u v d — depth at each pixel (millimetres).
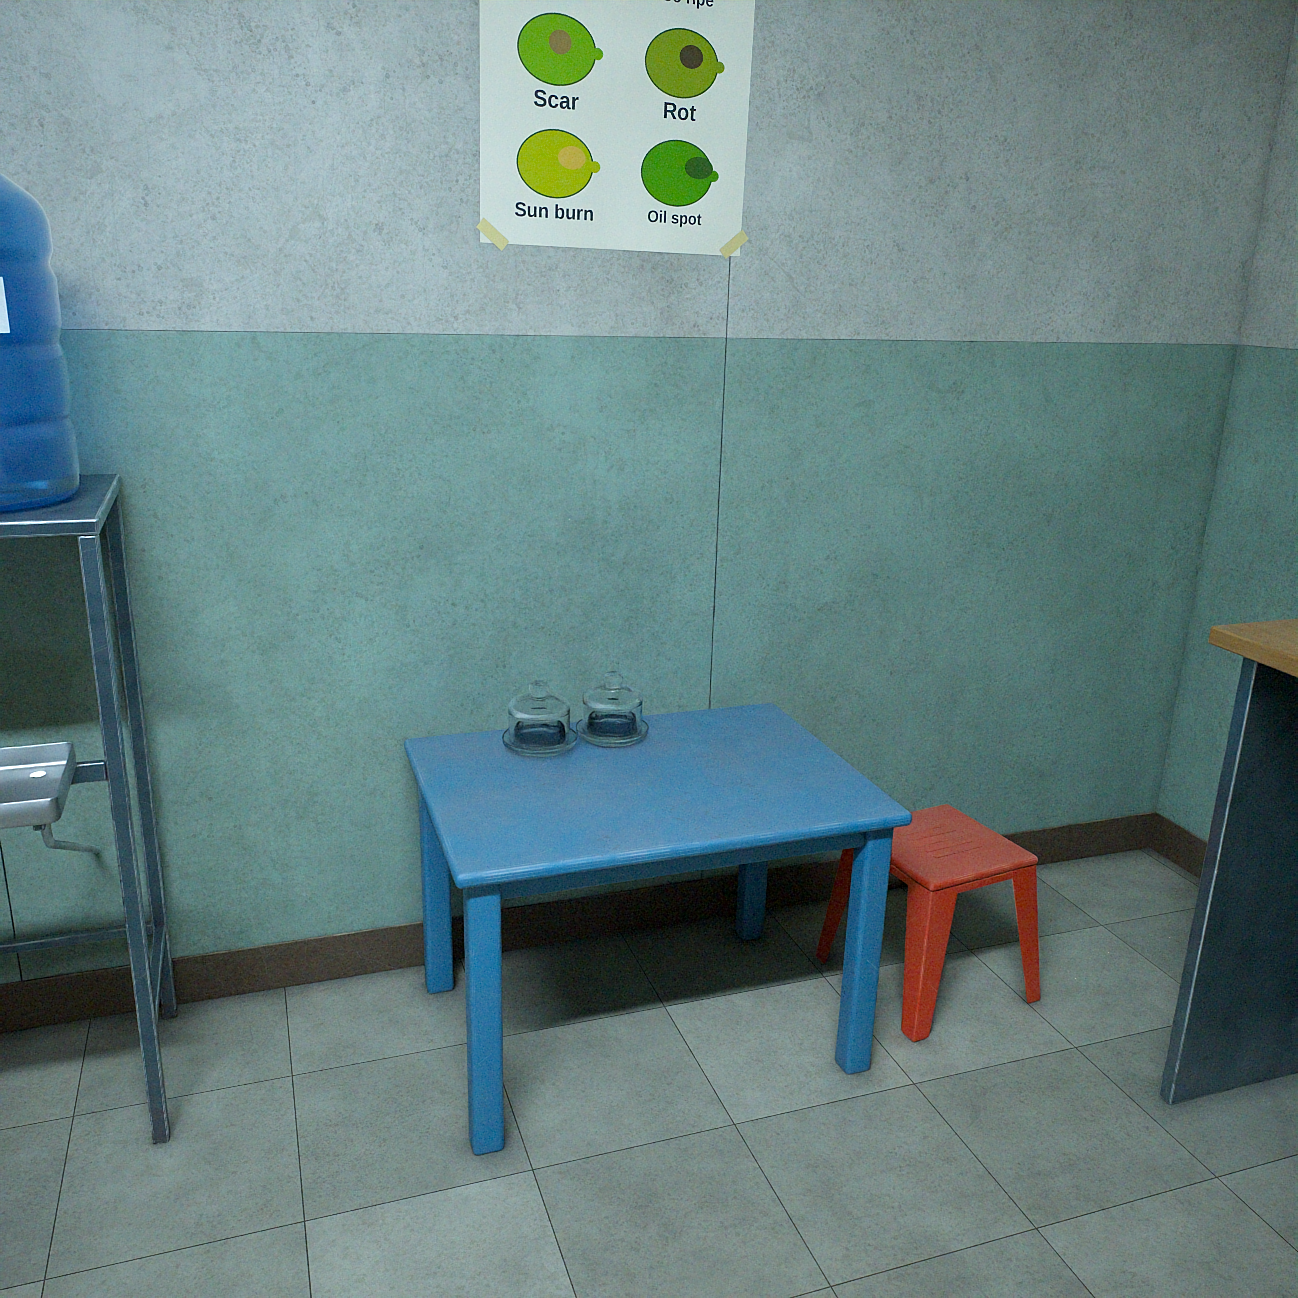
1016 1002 2001
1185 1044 1728
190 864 1867
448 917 1941
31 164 1518
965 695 2285
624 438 1897
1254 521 2245
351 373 1727
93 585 1377
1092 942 2193
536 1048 1845
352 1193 1544
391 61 1622
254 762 1852
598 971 2054
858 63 1842
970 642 2251
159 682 1767
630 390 1876
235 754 1838
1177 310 2182
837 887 2055
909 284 1984
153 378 1640
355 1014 1915
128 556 1699
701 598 2030
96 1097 1707
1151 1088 1795
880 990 2024
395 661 1880
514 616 1925
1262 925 1706
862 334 1983
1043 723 2373
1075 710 2391
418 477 1805
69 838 1791
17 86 1488
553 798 1683
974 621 2239
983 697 2301
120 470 1661
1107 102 2006
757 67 1791
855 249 1933
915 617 2191
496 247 1742
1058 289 2084
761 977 2051
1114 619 2354
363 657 1860
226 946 1928
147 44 1521
